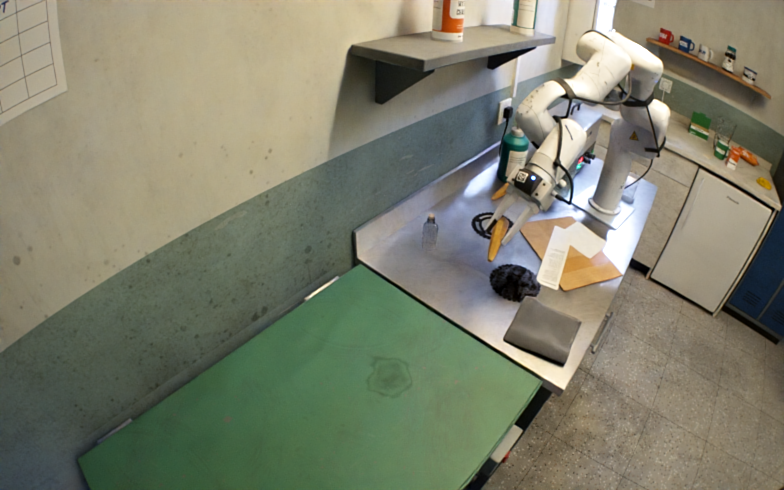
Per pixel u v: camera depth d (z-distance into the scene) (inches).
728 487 41.67
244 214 27.18
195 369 28.97
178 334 26.30
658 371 65.62
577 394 63.42
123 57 15.55
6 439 14.14
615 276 37.97
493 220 31.32
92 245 18.35
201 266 25.88
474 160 50.35
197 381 26.52
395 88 30.15
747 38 57.17
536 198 29.13
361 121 32.40
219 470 21.19
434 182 45.23
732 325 73.06
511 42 31.55
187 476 20.33
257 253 29.76
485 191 50.09
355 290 35.15
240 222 27.19
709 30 64.27
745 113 66.63
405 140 38.22
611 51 29.14
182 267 24.56
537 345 30.61
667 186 73.34
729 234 65.53
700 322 74.91
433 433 24.74
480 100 46.05
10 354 14.48
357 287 35.45
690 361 66.52
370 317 32.79
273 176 27.85
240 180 25.69
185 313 26.19
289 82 25.15
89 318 19.49
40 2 9.97
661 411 58.29
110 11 13.60
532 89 57.03
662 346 70.52
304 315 32.61
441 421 25.48
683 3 65.77
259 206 27.99
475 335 32.50
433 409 26.24
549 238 42.64
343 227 36.77
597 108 79.39
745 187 58.38
